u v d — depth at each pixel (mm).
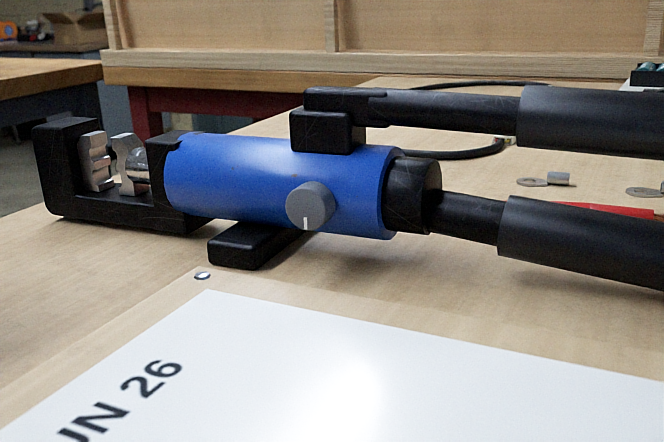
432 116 298
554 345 234
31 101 1236
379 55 997
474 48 977
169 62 1180
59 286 326
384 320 256
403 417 199
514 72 916
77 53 3824
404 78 946
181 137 365
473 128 294
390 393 211
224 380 221
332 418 200
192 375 225
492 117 287
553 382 213
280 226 349
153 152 364
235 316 264
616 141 265
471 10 956
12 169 4111
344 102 316
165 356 237
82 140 396
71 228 405
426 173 306
